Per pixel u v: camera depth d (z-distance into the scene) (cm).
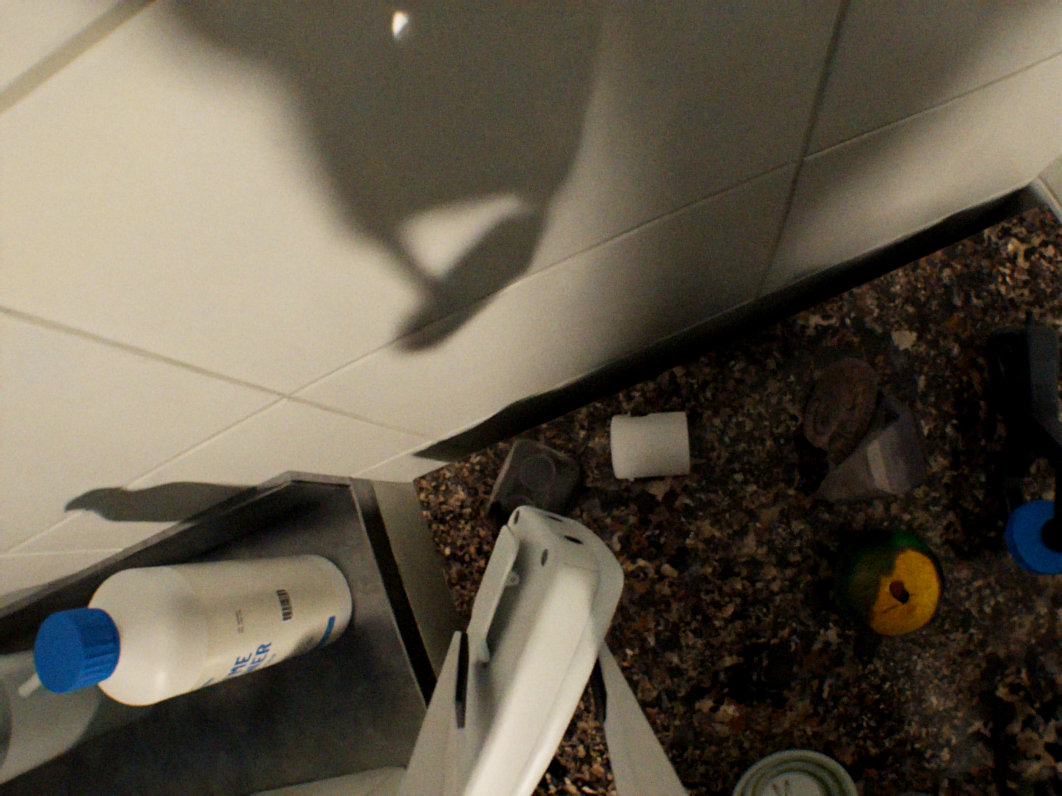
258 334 23.3
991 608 36.5
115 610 28.4
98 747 52.9
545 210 23.0
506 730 14.4
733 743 39.3
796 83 19.9
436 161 17.9
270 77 12.4
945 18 18.4
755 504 42.4
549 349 39.0
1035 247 40.0
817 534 40.8
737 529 42.4
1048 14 20.2
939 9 17.8
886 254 46.8
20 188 11.9
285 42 11.7
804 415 41.7
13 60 9.4
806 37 17.4
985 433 38.8
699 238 30.7
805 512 41.3
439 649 52.3
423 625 51.6
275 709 48.6
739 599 41.4
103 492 31.9
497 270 26.3
